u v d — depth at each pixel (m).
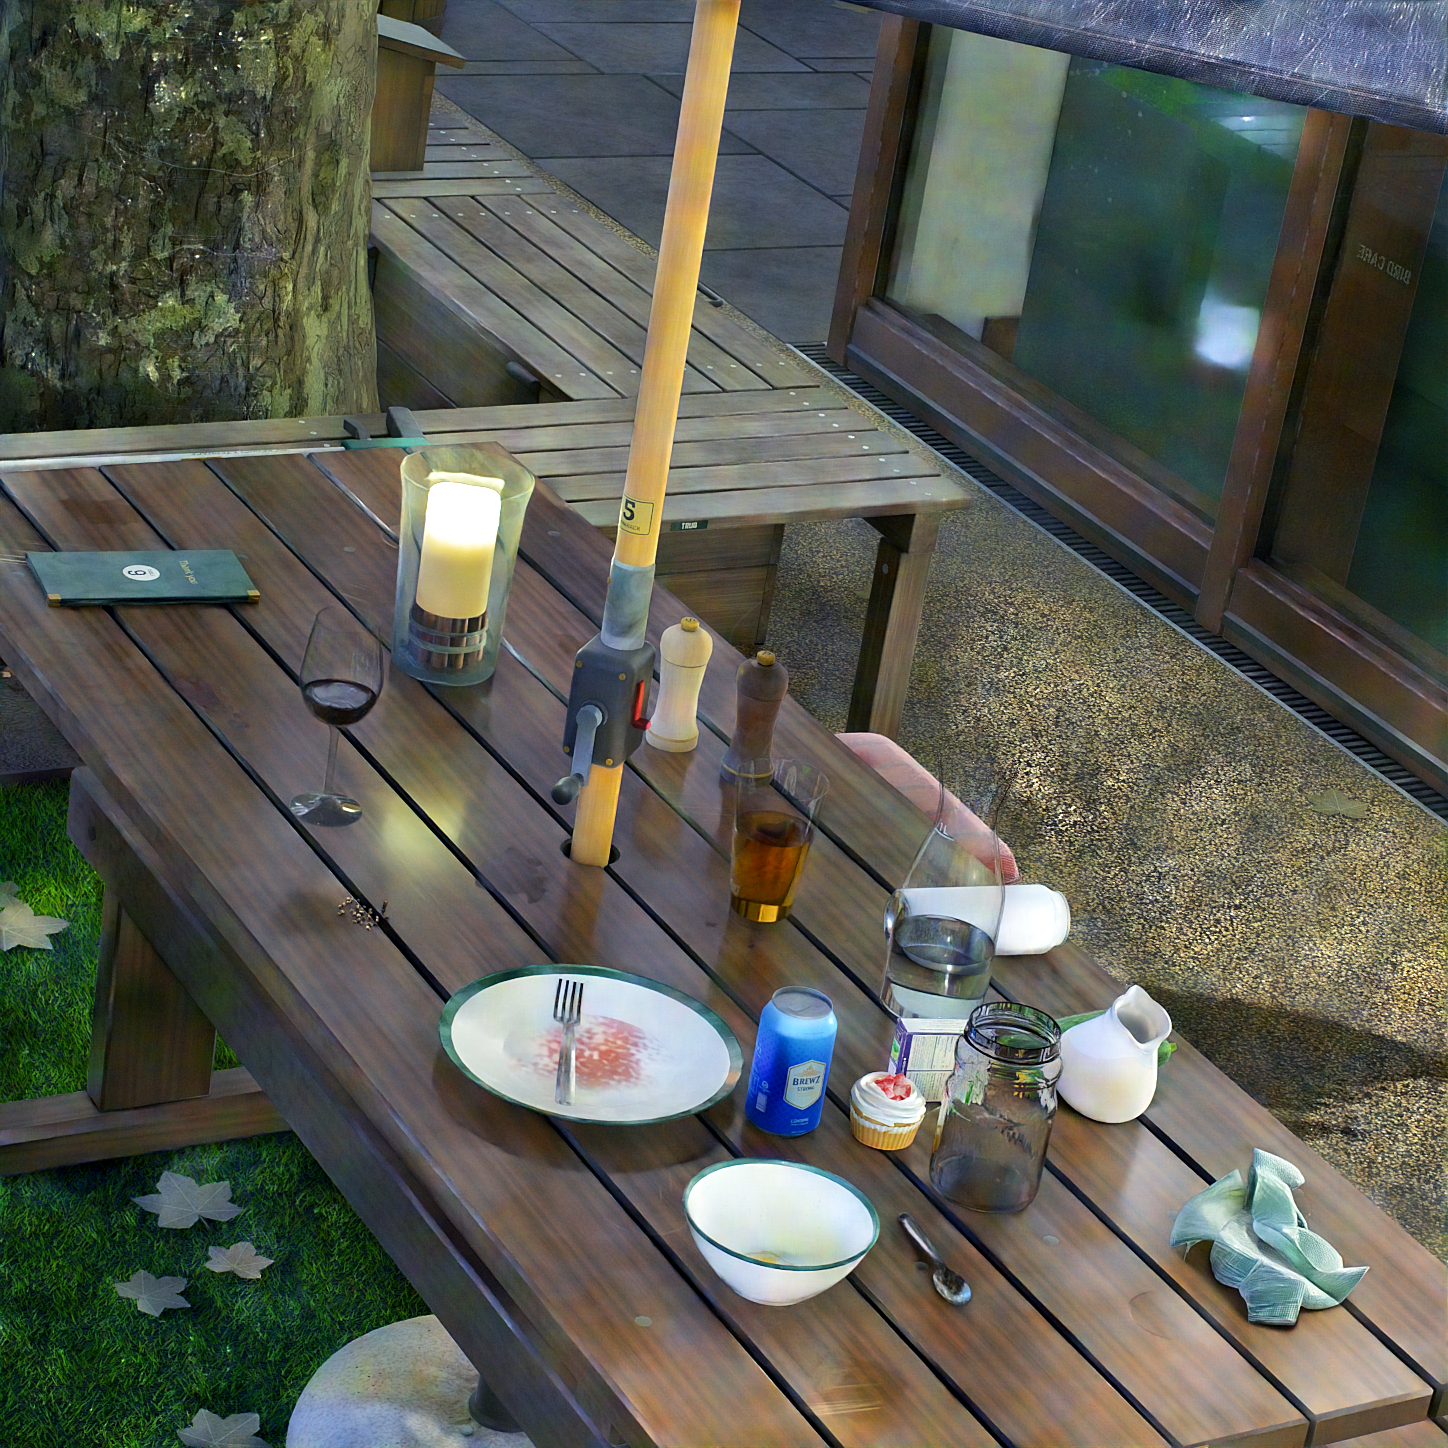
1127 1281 3.109
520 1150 3.152
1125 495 6.565
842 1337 2.974
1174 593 6.469
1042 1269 3.106
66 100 5.342
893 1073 3.308
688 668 3.851
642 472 3.472
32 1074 4.583
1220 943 5.348
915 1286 3.055
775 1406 2.877
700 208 3.367
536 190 6.560
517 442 5.463
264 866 3.534
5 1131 4.327
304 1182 4.438
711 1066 3.291
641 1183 3.134
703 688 4.043
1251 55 2.167
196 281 5.437
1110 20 2.194
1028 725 5.926
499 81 8.748
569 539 4.361
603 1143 3.182
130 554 4.111
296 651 3.973
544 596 4.202
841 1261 2.949
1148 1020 3.325
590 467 5.416
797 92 9.043
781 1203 3.072
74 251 5.433
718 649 4.142
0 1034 4.650
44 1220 4.304
